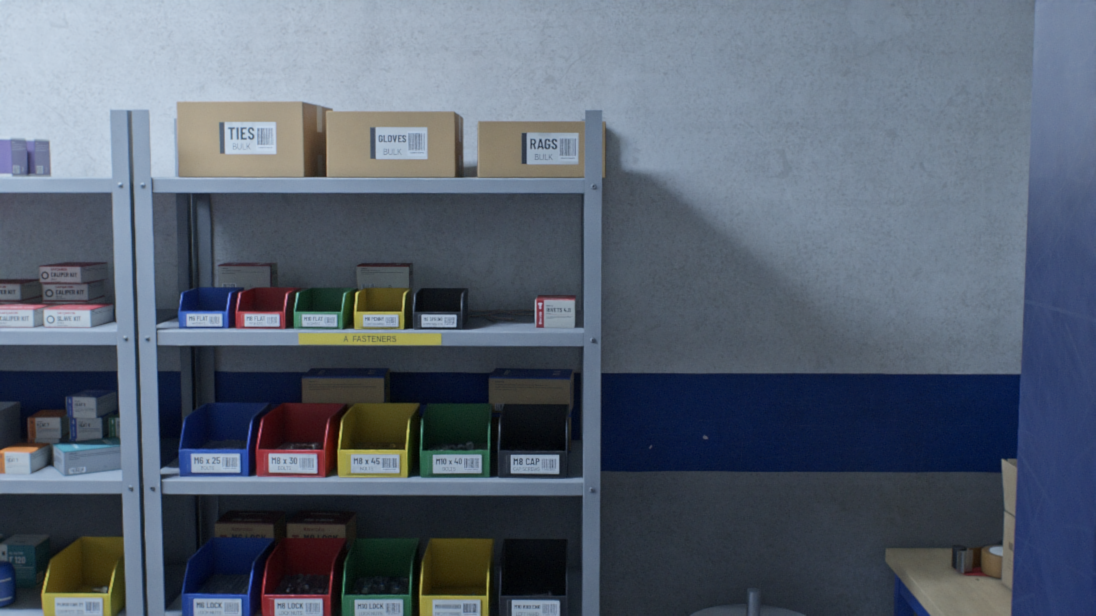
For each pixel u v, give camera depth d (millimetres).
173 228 3114
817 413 3153
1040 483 310
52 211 3111
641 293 3124
